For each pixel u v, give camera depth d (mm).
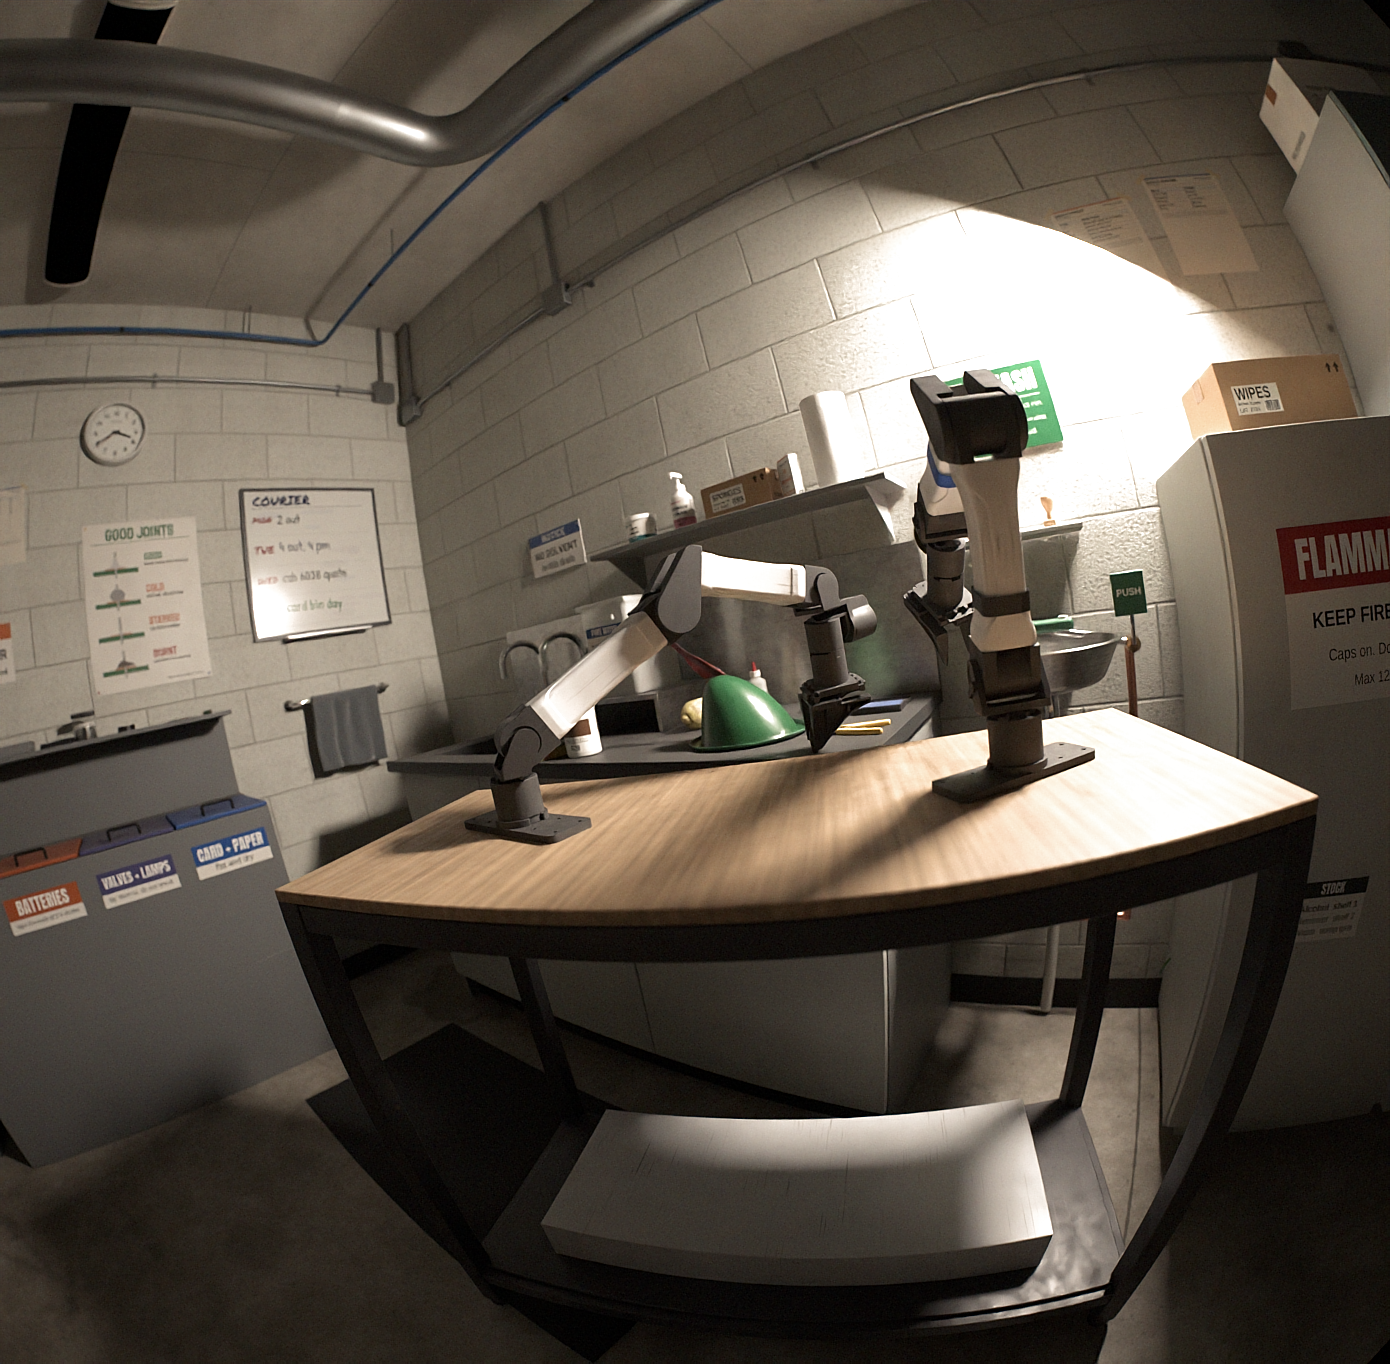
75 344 1324
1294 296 555
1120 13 472
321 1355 482
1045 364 1014
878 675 1408
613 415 1789
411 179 1483
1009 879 368
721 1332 524
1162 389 855
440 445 2383
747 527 1559
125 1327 358
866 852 480
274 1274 659
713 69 1183
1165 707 982
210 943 1366
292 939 618
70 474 1388
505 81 930
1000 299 1034
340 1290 658
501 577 2247
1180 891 323
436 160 1119
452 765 1562
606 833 683
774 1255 573
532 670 2197
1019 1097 947
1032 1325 405
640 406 1720
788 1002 1056
